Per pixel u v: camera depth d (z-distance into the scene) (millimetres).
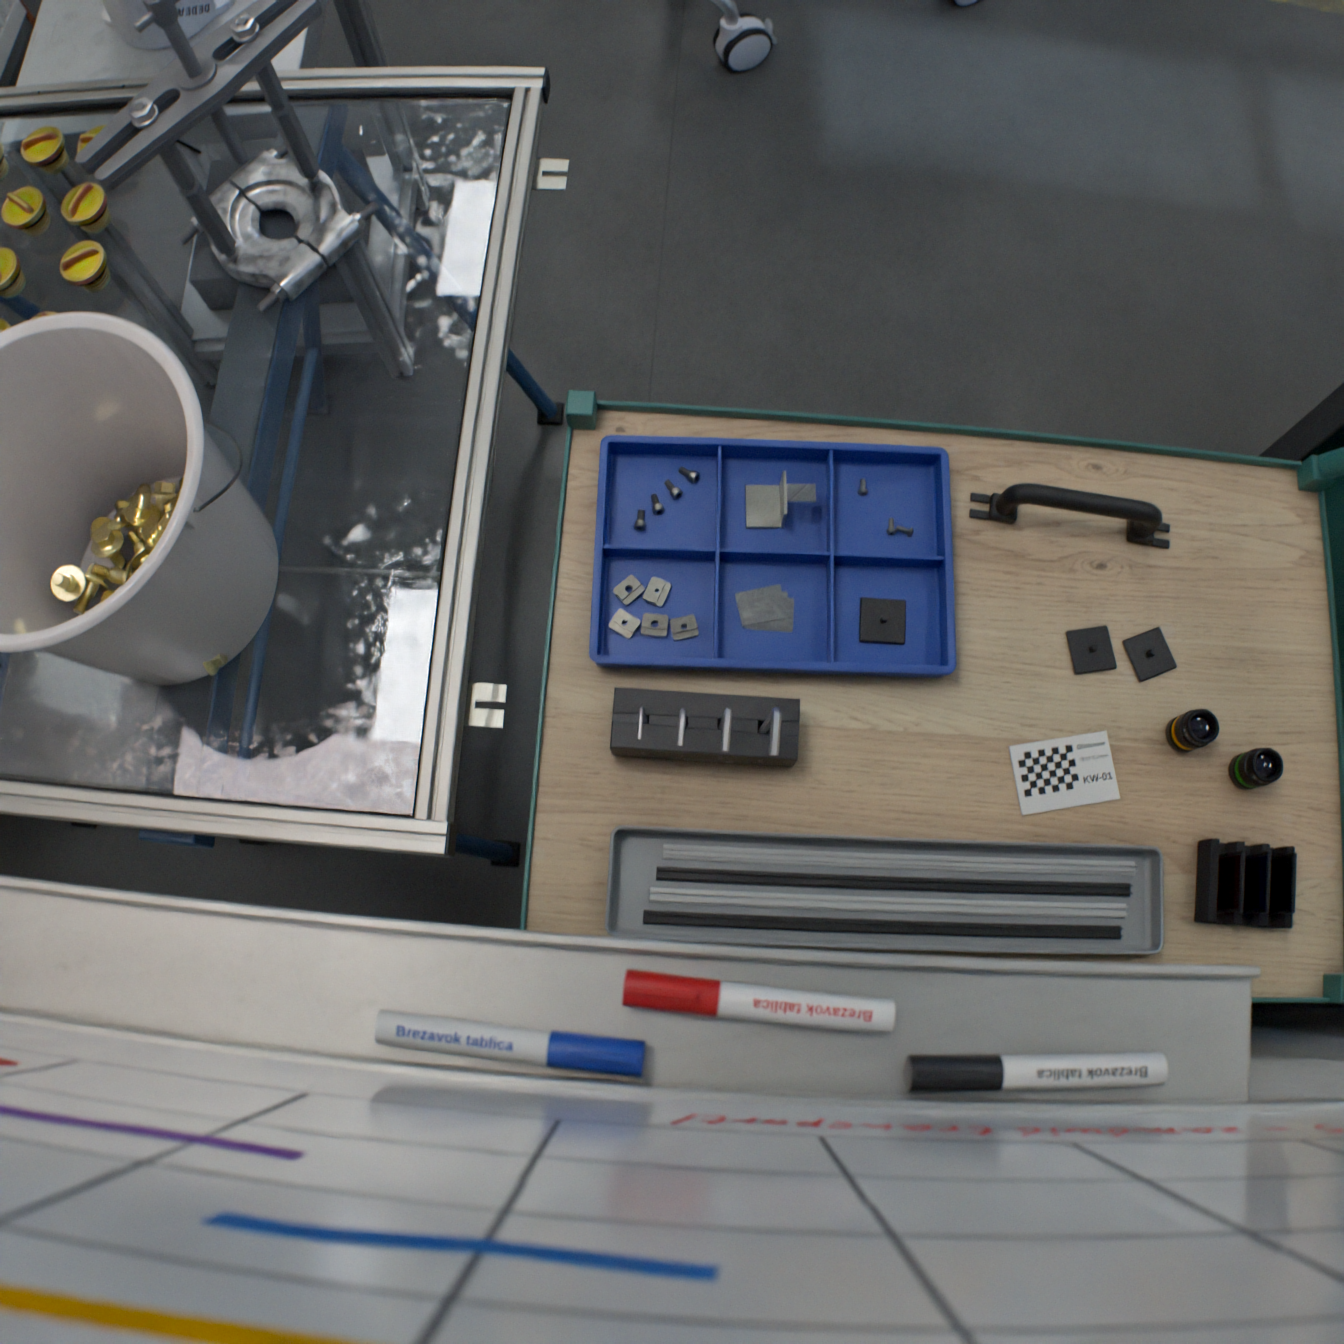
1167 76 2078
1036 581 953
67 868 1727
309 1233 238
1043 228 1987
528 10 2107
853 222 1986
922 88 2060
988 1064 510
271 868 1730
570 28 2094
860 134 2032
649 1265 239
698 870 890
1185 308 1952
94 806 970
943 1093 522
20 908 541
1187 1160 381
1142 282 1963
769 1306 216
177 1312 179
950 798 912
